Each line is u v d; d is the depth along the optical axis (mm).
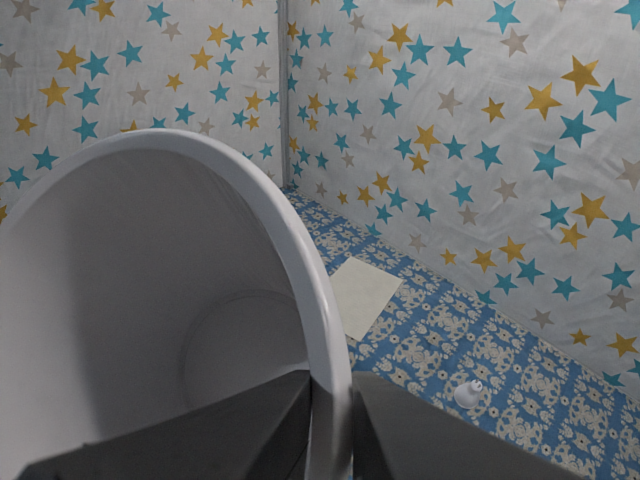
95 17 444
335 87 725
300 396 69
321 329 96
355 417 82
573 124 379
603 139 352
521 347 557
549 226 479
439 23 465
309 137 883
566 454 372
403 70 570
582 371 494
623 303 406
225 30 652
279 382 78
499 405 462
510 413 447
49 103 464
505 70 424
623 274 393
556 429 410
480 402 471
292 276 108
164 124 676
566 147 403
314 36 692
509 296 601
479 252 622
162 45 572
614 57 293
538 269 526
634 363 411
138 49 540
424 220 704
